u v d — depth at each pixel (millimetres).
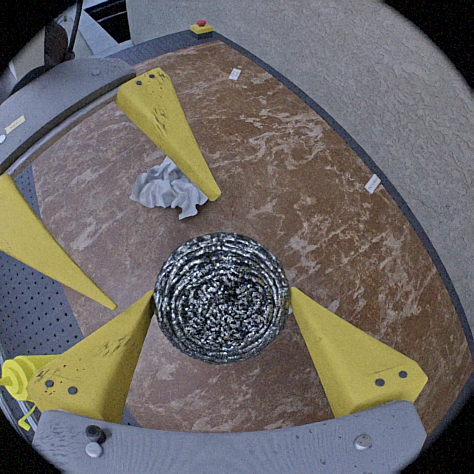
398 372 79
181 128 163
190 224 517
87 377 81
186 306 147
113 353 100
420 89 427
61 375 78
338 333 115
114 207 517
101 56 1983
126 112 160
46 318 425
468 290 553
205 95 650
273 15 651
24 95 102
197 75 684
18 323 409
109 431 56
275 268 158
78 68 123
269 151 593
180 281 151
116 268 475
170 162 504
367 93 597
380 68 495
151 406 393
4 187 100
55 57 132
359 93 623
